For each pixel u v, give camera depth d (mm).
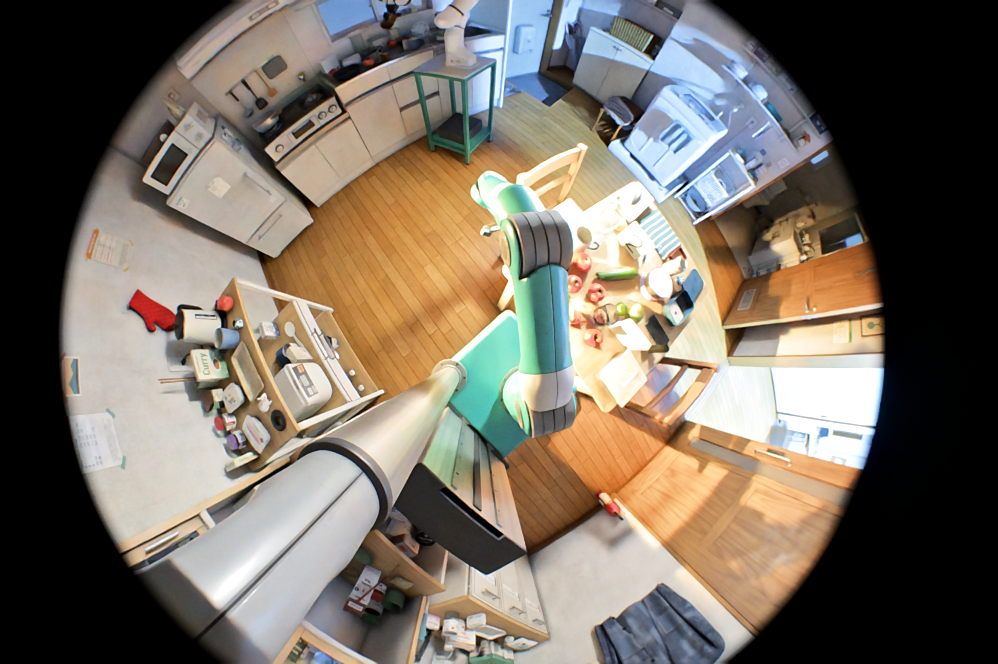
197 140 367
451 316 1539
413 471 269
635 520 1067
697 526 677
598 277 812
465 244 1567
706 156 1118
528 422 387
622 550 923
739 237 1556
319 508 53
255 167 868
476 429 585
